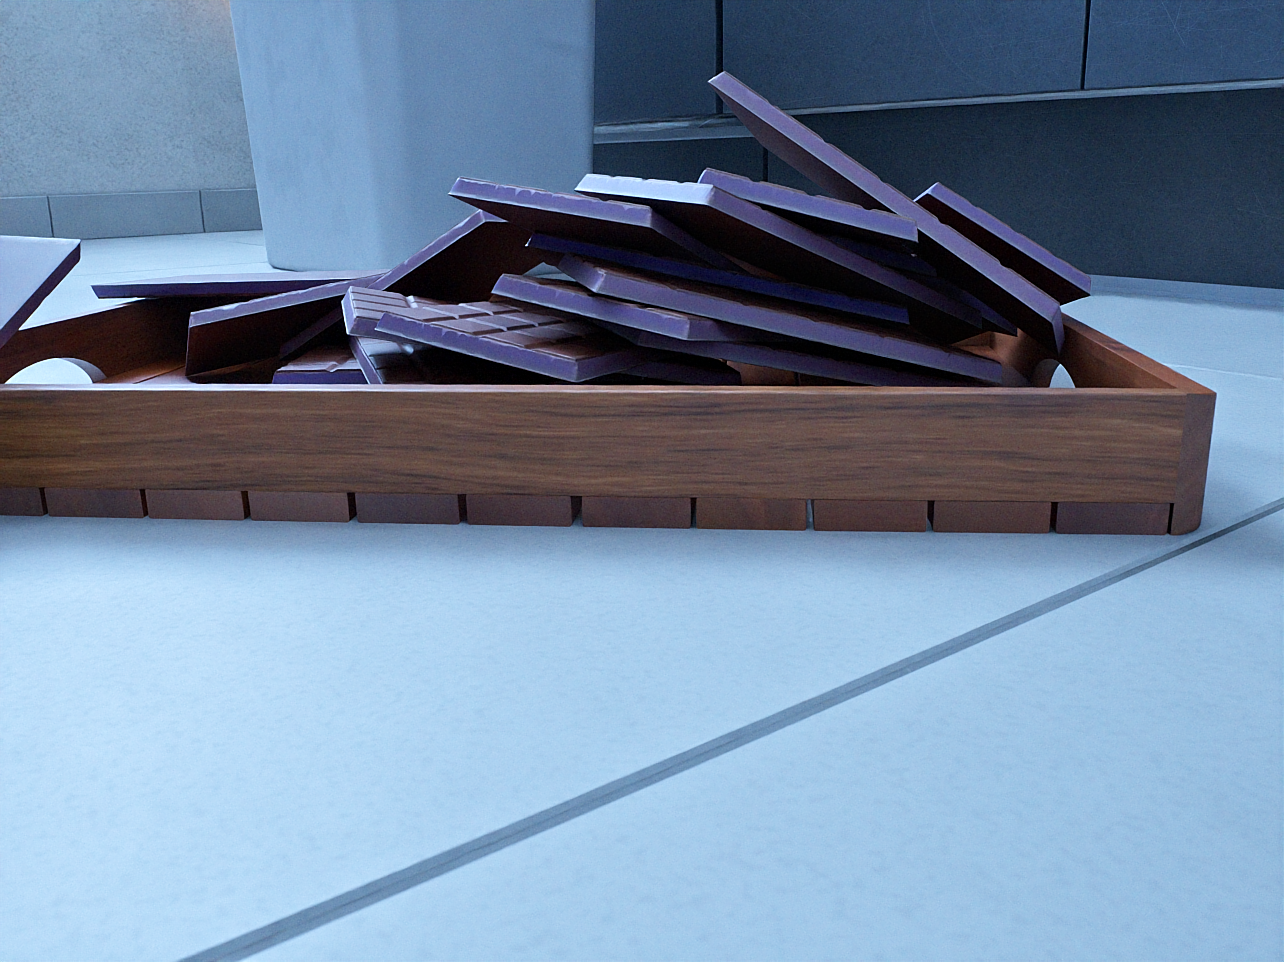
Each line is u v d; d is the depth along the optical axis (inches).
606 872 6.58
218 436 13.09
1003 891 6.33
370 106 37.48
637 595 10.82
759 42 41.40
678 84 45.32
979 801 7.24
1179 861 6.56
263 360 22.55
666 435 12.50
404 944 5.99
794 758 7.81
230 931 6.11
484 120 39.50
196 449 13.17
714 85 15.97
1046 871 6.50
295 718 8.50
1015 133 36.46
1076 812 7.09
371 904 6.40
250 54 44.54
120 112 73.59
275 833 7.02
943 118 38.57
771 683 8.94
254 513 13.32
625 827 7.03
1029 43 32.71
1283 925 5.98
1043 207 36.14
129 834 7.02
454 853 6.83
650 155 51.58
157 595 11.02
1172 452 12.00
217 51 76.51
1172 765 7.61
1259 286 31.18
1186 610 10.21
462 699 8.77
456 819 7.15
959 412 12.10
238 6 44.43
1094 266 35.09
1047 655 9.35
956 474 12.29
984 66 34.05
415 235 38.90
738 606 10.51
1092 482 12.17
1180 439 11.95
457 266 18.96
